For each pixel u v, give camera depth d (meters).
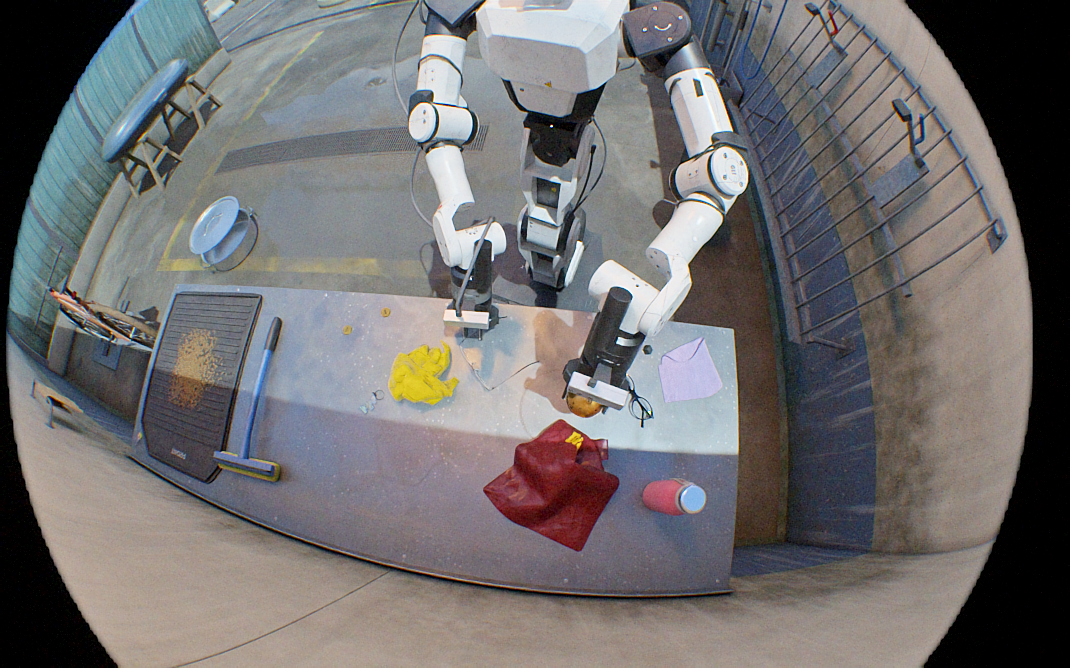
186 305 1.015
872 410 0.980
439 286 1.877
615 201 2.031
